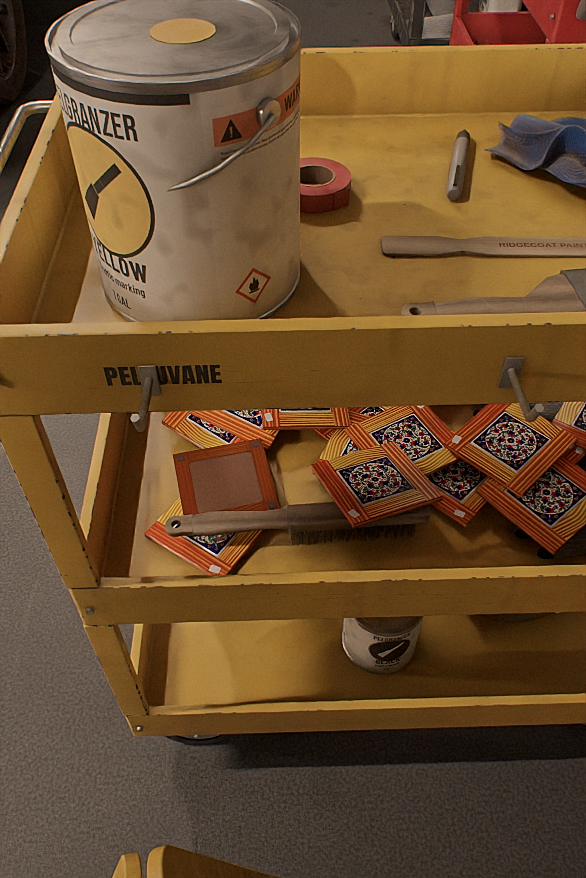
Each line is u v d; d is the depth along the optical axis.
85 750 1.144
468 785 1.106
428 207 0.700
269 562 0.804
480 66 0.789
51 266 0.639
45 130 0.661
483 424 0.879
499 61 0.786
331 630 1.090
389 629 0.961
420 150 0.774
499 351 0.494
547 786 1.105
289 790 1.103
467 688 1.030
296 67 0.487
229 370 0.500
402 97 0.811
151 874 0.495
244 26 0.489
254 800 1.094
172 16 0.502
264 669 1.050
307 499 0.861
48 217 0.641
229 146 0.471
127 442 0.922
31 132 2.514
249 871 0.672
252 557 0.808
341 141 0.788
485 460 0.846
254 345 0.484
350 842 1.056
